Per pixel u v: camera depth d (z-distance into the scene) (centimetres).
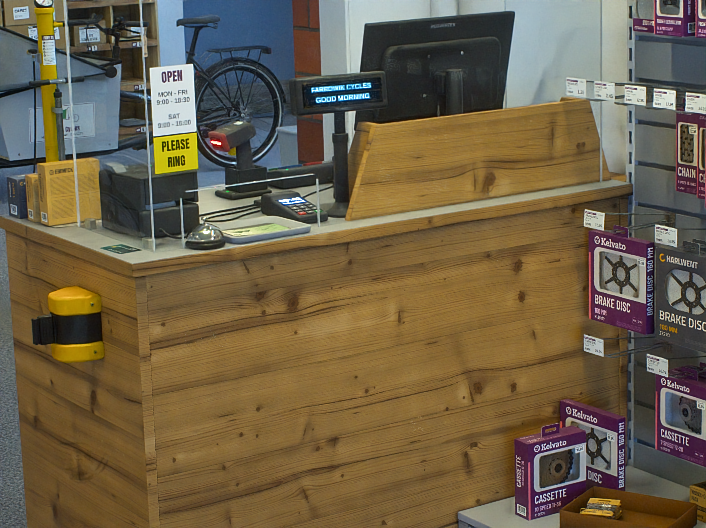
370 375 406.5
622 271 422.4
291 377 394.8
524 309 428.3
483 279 419.9
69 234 397.9
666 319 410.6
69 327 383.7
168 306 374.8
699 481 434.6
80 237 394.2
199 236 376.9
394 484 415.4
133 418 379.4
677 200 426.9
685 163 411.5
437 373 417.0
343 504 408.3
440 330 415.4
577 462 428.5
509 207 418.5
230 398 386.9
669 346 435.8
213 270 379.4
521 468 418.8
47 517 427.7
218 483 388.8
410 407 414.3
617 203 439.1
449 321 416.4
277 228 394.3
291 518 401.0
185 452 382.9
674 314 408.1
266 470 395.2
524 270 426.3
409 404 414.0
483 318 421.9
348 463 407.2
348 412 404.8
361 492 410.5
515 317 427.2
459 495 426.7
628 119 437.1
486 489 431.0
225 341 383.9
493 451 430.3
